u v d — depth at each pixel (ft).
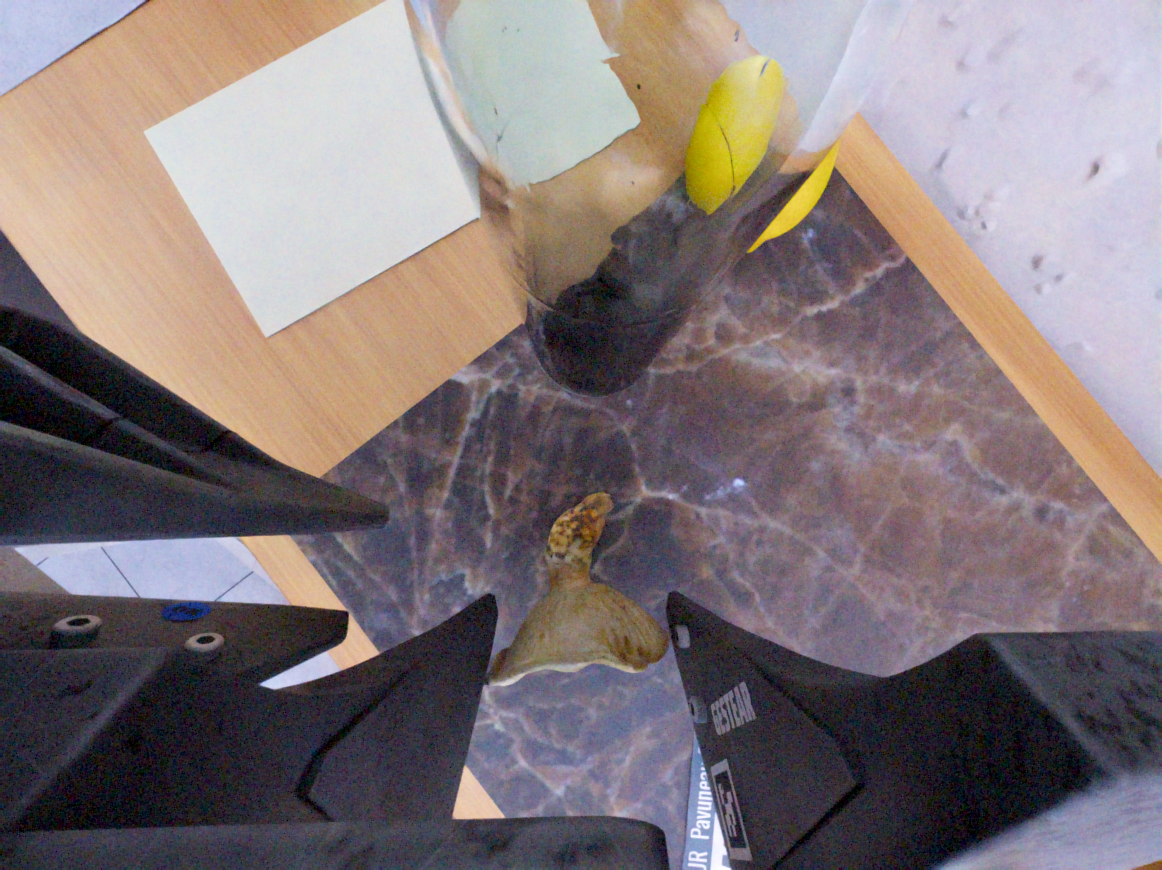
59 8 0.638
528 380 0.633
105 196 0.633
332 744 0.179
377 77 0.647
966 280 0.659
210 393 0.624
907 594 0.633
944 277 0.658
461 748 0.347
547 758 0.611
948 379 0.649
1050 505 0.644
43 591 0.842
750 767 0.262
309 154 0.639
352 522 0.308
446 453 0.626
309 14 0.652
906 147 0.685
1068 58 0.490
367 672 0.245
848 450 0.640
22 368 0.213
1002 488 0.643
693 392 0.639
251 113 0.640
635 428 0.634
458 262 0.641
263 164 0.637
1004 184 0.612
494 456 0.627
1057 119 0.528
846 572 0.632
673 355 0.640
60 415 0.221
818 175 0.507
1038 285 0.659
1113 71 0.470
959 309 0.657
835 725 0.181
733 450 0.636
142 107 0.640
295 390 0.627
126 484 0.186
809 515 0.635
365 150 0.641
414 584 0.617
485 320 0.639
